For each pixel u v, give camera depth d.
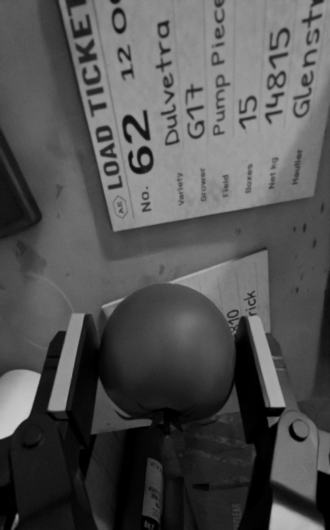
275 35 0.132
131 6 0.127
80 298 0.223
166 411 0.101
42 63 0.141
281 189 0.172
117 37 0.133
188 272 0.209
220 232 0.192
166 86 0.144
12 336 0.246
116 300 0.224
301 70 0.140
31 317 0.234
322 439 0.077
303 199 0.179
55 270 0.209
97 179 0.173
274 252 0.200
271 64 0.138
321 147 0.159
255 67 0.139
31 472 0.062
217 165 0.164
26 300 0.224
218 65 0.139
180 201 0.176
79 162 0.167
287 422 0.073
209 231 0.191
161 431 0.924
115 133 0.155
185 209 0.179
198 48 0.135
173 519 1.836
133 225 0.185
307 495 0.063
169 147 0.159
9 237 0.194
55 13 0.131
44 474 0.062
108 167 0.165
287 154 0.161
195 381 0.082
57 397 0.074
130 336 0.080
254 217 0.186
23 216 0.173
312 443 0.071
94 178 0.172
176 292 0.085
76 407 0.077
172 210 0.180
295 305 0.226
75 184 0.174
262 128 0.154
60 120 0.155
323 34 0.132
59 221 0.188
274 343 0.096
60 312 0.231
